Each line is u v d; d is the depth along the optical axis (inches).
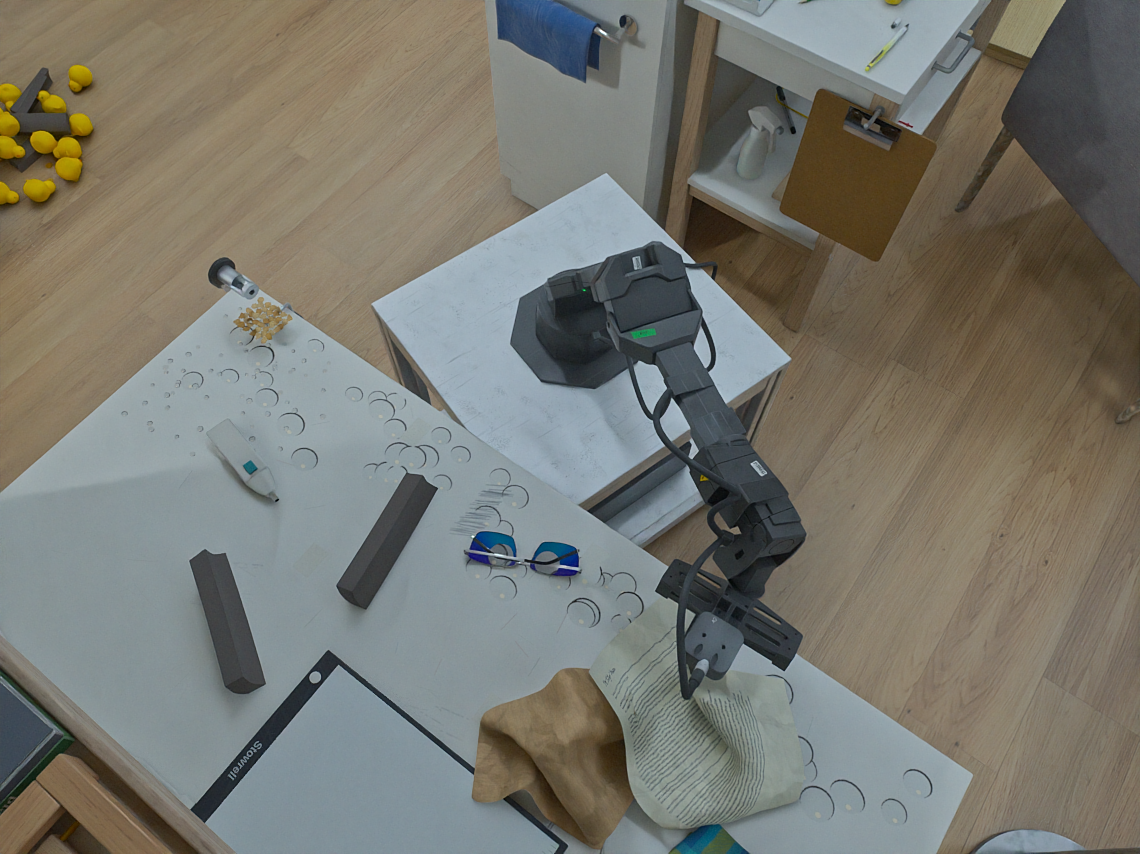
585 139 75.51
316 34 100.24
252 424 44.09
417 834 35.19
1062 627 68.97
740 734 35.22
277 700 37.85
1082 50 67.80
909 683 66.86
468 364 53.41
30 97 91.43
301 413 44.40
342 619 39.51
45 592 40.01
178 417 44.25
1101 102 67.53
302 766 36.34
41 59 97.88
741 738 35.14
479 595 40.06
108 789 20.94
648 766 35.90
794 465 75.33
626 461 50.43
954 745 64.81
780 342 81.20
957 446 76.30
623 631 38.88
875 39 57.67
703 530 72.50
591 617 39.62
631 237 58.10
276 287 83.72
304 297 83.20
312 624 39.39
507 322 54.87
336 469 42.96
